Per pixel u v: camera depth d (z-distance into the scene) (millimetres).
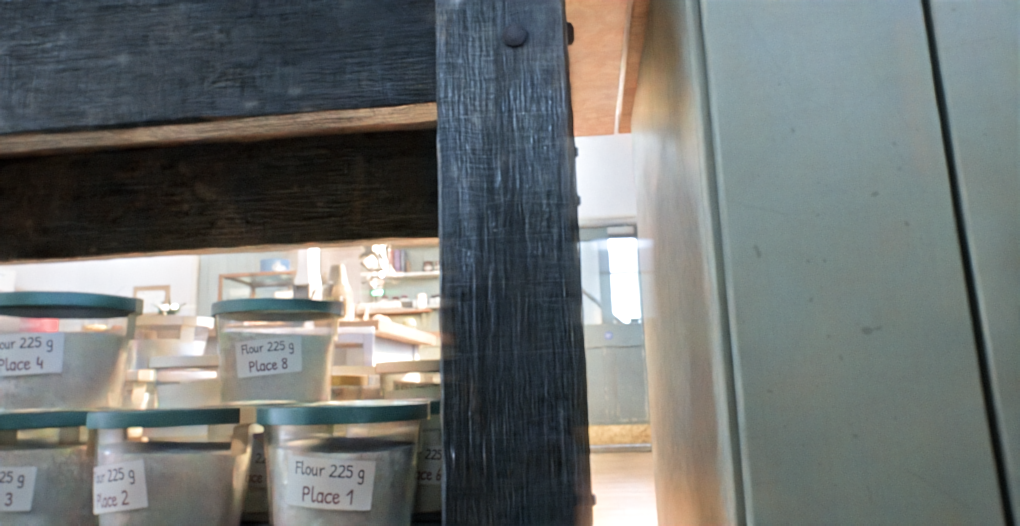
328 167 973
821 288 391
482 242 448
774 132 411
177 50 523
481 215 451
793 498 373
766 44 421
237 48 517
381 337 2687
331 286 2617
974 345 377
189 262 7282
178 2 530
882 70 410
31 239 1007
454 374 434
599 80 834
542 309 435
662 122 614
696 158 448
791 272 395
